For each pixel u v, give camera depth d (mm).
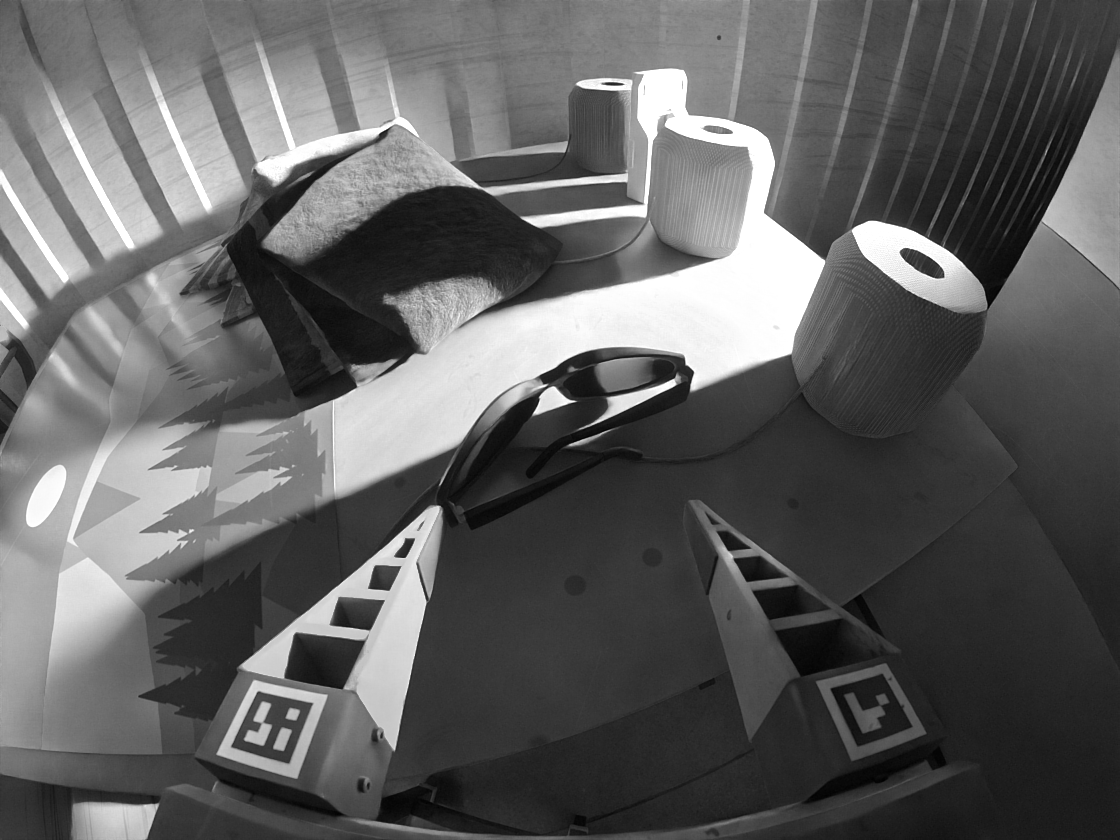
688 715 819
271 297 300
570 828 624
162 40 281
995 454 213
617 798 718
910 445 223
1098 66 537
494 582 192
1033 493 424
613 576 191
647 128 351
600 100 389
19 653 139
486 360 278
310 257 277
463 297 276
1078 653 327
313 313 281
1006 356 437
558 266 341
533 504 215
